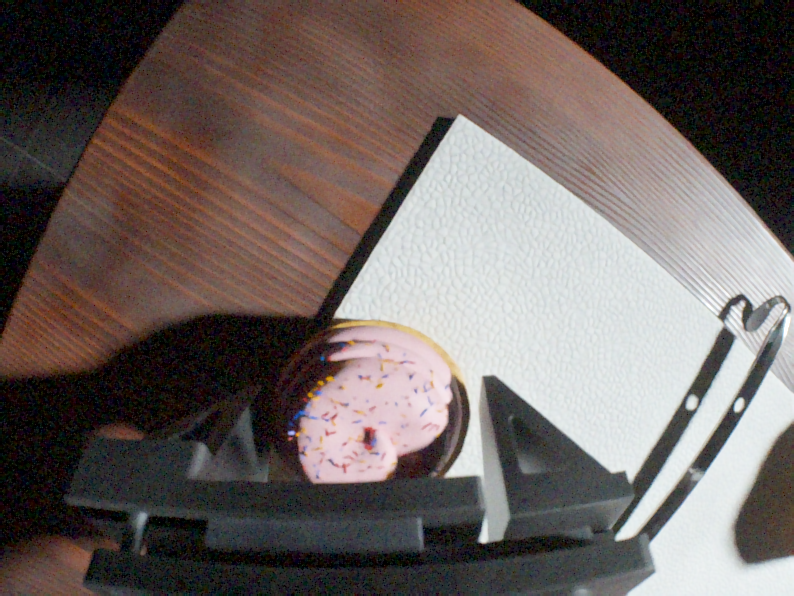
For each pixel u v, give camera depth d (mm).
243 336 169
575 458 111
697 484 182
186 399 169
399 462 124
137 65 154
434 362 136
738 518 207
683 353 189
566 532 80
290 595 67
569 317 179
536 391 181
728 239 193
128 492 80
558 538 79
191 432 110
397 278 170
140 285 163
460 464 180
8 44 877
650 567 65
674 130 184
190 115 159
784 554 217
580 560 68
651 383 188
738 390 178
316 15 161
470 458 180
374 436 117
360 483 83
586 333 181
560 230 176
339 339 131
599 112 178
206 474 90
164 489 81
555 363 181
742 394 179
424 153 171
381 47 165
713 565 208
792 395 204
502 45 171
